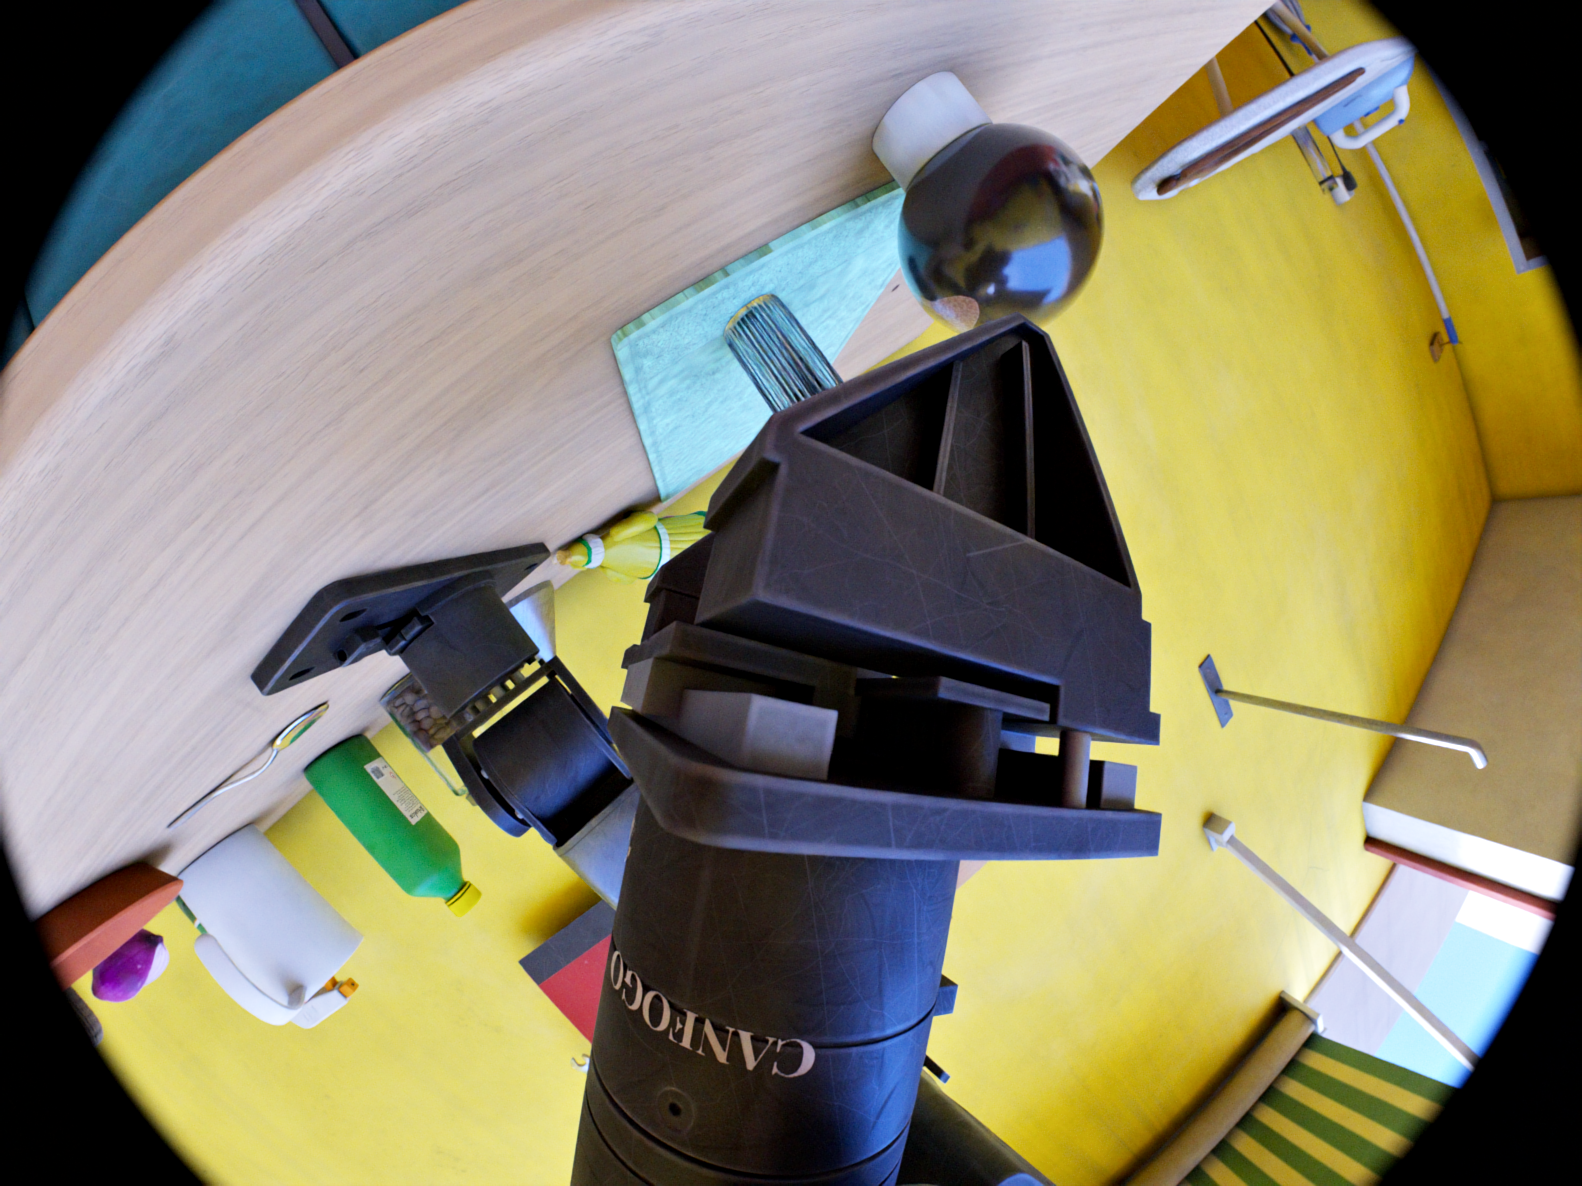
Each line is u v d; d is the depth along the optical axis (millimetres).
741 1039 57
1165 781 802
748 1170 51
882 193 178
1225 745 838
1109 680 65
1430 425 1062
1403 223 1053
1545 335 843
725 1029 58
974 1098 751
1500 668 902
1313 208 901
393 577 194
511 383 145
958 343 78
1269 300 844
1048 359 102
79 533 61
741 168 120
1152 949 826
